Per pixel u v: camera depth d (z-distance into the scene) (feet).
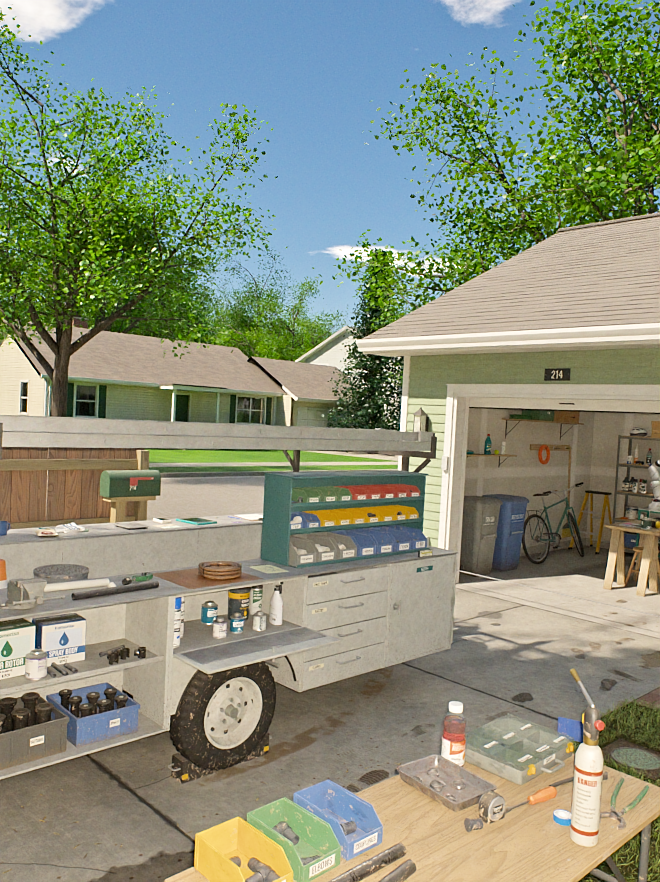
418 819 6.591
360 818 6.357
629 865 10.214
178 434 12.378
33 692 10.775
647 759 13.597
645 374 22.033
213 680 11.930
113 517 20.231
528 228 58.594
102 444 11.354
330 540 14.204
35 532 15.341
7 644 10.088
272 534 13.802
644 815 6.864
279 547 13.651
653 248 28.549
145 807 11.053
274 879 5.465
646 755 13.762
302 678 13.092
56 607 9.975
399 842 6.040
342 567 13.648
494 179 60.239
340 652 13.680
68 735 10.632
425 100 61.615
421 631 15.304
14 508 19.405
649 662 19.350
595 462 38.318
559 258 31.857
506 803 6.952
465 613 23.390
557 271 29.600
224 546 17.954
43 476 19.884
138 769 12.204
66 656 10.821
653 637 21.760
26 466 19.422
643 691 17.146
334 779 12.210
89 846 10.003
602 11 56.131
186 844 10.166
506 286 29.759
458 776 7.381
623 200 53.068
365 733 14.062
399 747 13.535
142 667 11.750
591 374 23.265
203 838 5.742
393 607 14.605
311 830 6.072
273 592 13.623
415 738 13.956
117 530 16.432
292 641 12.080
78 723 10.404
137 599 10.667
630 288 24.282
